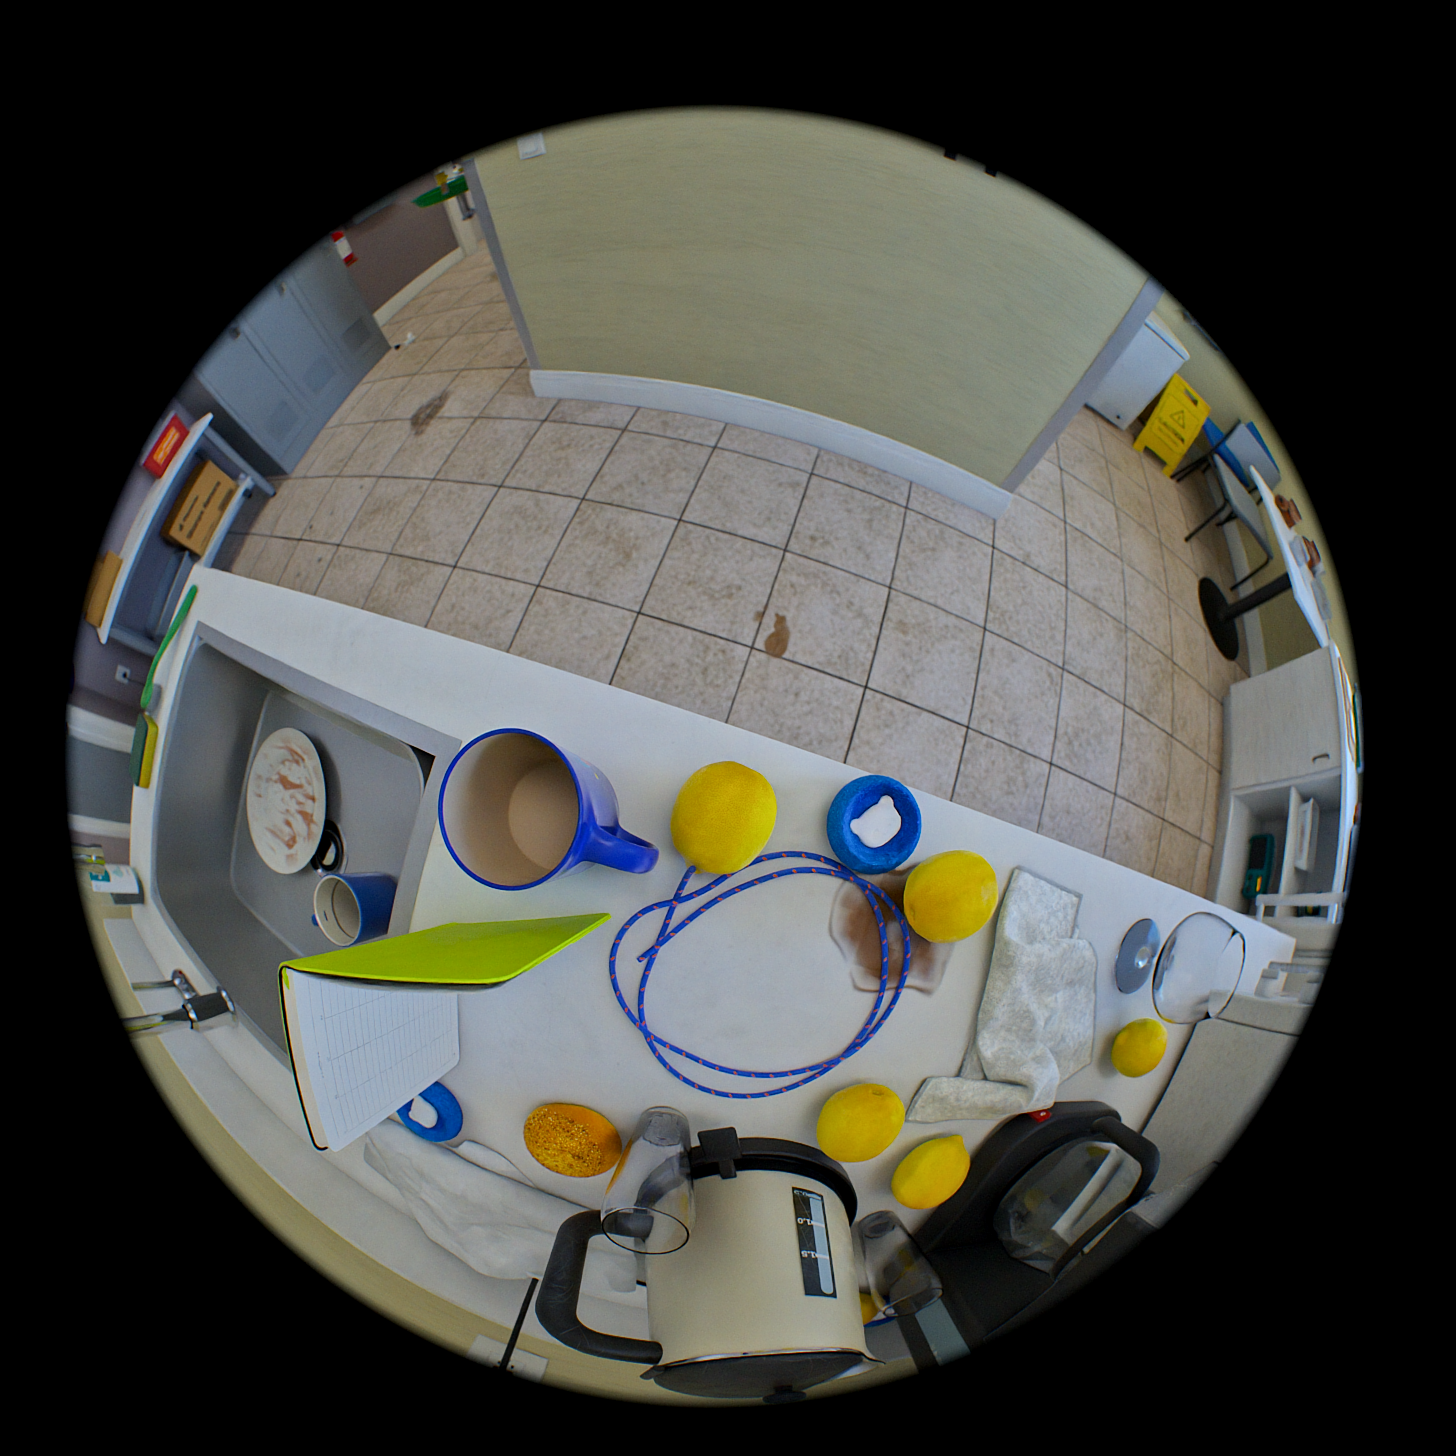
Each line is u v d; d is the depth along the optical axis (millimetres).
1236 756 1124
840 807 311
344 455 1437
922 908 280
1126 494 1422
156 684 341
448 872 331
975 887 273
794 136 283
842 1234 212
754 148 349
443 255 1552
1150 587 1356
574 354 1208
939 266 581
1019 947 296
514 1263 241
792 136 284
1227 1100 159
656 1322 133
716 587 1323
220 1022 269
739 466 1382
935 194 356
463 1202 254
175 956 305
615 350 1172
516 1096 307
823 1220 219
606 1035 316
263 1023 316
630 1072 312
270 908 499
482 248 1753
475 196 450
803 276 759
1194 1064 254
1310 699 654
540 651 1299
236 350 568
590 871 332
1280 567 960
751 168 424
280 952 464
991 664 1299
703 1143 267
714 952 325
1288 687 801
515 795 331
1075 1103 283
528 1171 295
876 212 484
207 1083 218
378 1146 267
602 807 282
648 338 1101
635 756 343
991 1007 300
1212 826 1226
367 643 356
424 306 1624
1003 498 1258
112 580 562
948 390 966
